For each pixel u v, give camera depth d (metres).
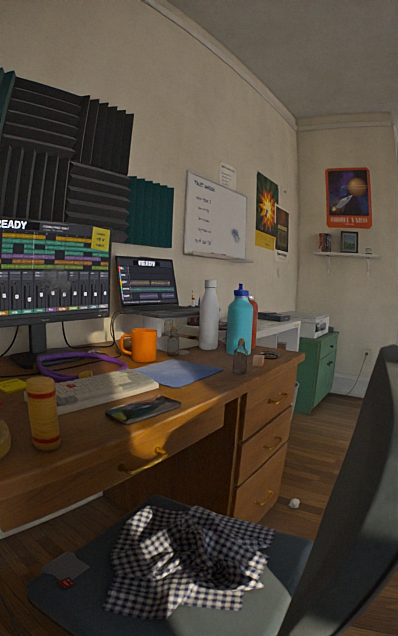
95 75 1.126
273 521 1.243
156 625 0.365
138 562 0.508
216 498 0.989
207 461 0.999
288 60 1.930
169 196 1.564
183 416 0.659
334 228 2.886
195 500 1.043
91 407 0.651
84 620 0.353
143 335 1.021
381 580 0.150
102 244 1.134
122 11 1.125
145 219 1.461
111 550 0.549
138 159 1.412
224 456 0.960
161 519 0.670
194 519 0.659
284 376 1.140
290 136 2.852
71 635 0.341
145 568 0.491
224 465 0.962
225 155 1.974
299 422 2.336
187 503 1.067
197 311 1.302
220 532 0.613
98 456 0.487
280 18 1.434
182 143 1.637
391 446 0.182
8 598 0.663
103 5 1.030
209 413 0.767
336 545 0.207
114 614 0.379
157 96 1.438
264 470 1.117
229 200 2.033
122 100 1.273
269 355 1.193
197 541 0.525
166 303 1.475
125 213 1.343
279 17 1.425
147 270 1.420
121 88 1.252
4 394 0.662
